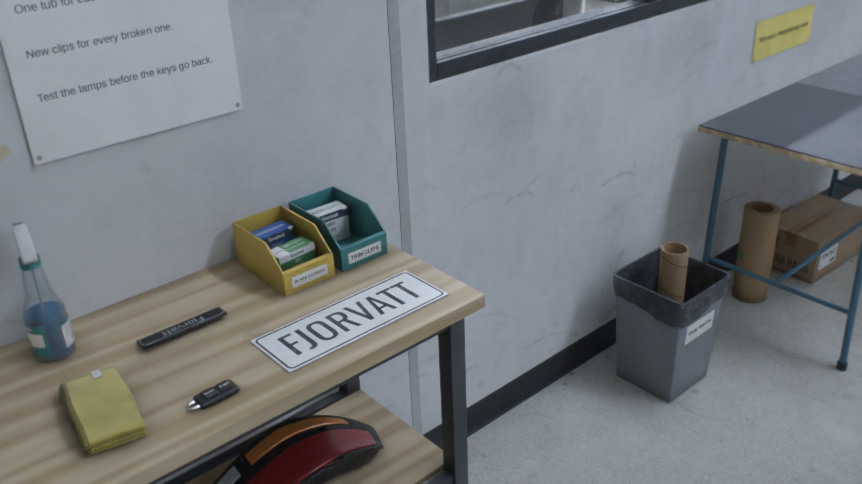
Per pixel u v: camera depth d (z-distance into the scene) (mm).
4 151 1462
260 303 1680
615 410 2741
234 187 1800
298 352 1520
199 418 1370
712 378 2872
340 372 1481
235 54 1700
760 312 3222
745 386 2828
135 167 1637
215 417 1371
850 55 3639
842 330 3098
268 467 1784
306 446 1823
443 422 1831
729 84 3038
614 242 2871
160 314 1656
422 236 2234
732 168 3260
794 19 3194
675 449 2570
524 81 2302
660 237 3066
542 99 2377
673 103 2833
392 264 1803
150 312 1664
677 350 2650
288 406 1425
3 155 1464
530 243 2558
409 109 2058
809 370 2893
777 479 2444
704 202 3200
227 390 1412
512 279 2557
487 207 2371
